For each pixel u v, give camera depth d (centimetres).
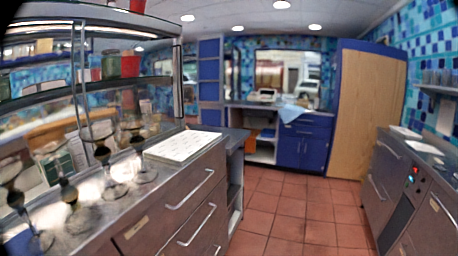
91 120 124.5
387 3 125.3
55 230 20.2
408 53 122.7
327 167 207.6
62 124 103.4
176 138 71.2
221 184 83.7
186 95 551.8
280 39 399.1
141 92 605.7
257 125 284.4
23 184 33.8
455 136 62.2
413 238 52.5
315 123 193.3
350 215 143.3
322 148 199.2
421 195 56.8
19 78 173.8
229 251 116.7
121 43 370.2
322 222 140.4
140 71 578.2
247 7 239.4
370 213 116.1
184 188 54.2
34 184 39.4
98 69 60.5
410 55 119.4
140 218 36.3
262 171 236.1
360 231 121.3
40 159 38.1
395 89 145.1
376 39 205.8
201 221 67.5
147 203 37.6
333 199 170.7
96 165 45.5
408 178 72.8
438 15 54.1
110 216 28.8
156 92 596.2
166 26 63.4
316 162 207.4
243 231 136.8
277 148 220.7
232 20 307.6
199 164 60.2
